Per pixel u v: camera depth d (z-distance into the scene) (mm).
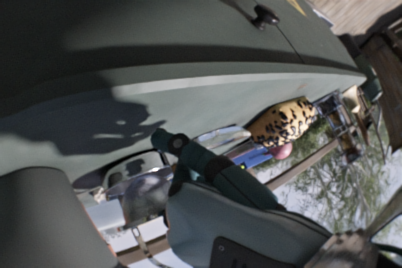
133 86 115
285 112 275
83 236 131
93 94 102
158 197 215
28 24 98
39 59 97
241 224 89
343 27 1749
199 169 122
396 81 1979
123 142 175
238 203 98
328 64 321
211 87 152
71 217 133
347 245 57
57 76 103
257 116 302
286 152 615
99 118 122
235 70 161
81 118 111
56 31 111
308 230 81
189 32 173
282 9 341
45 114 88
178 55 155
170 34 161
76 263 100
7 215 89
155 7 169
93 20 132
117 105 119
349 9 1329
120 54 131
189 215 100
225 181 107
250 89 189
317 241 75
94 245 135
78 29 122
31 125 85
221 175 110
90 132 132
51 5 115
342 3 1218
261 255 78
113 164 219
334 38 494
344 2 1197
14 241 83
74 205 148
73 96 95
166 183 235
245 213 92
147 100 130
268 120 292
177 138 134
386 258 52
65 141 124
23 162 108
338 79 313
